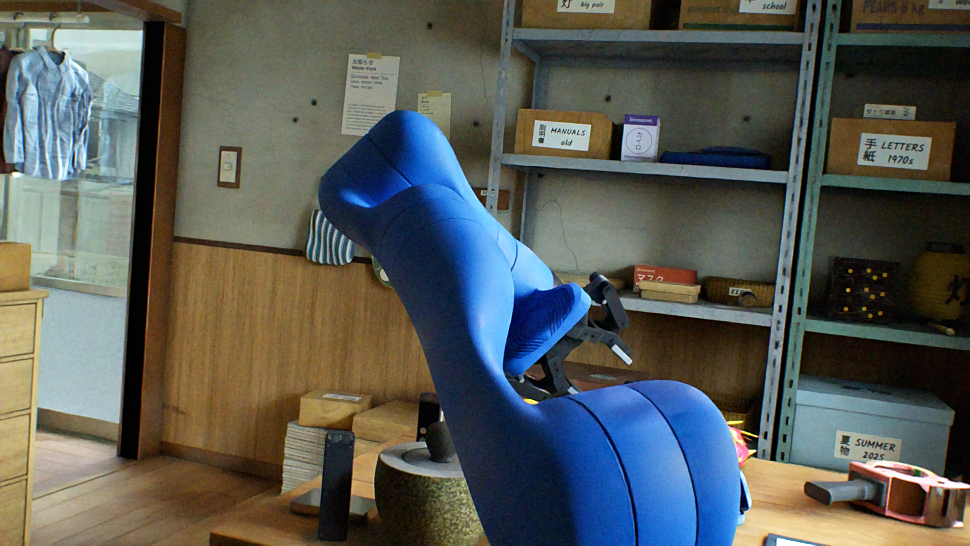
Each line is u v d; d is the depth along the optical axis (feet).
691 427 1.214
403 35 10.077
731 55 8.563
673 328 9.139
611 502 1.122
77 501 9.536
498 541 1.230
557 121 8.275
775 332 7.517
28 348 7.339
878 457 7.381
